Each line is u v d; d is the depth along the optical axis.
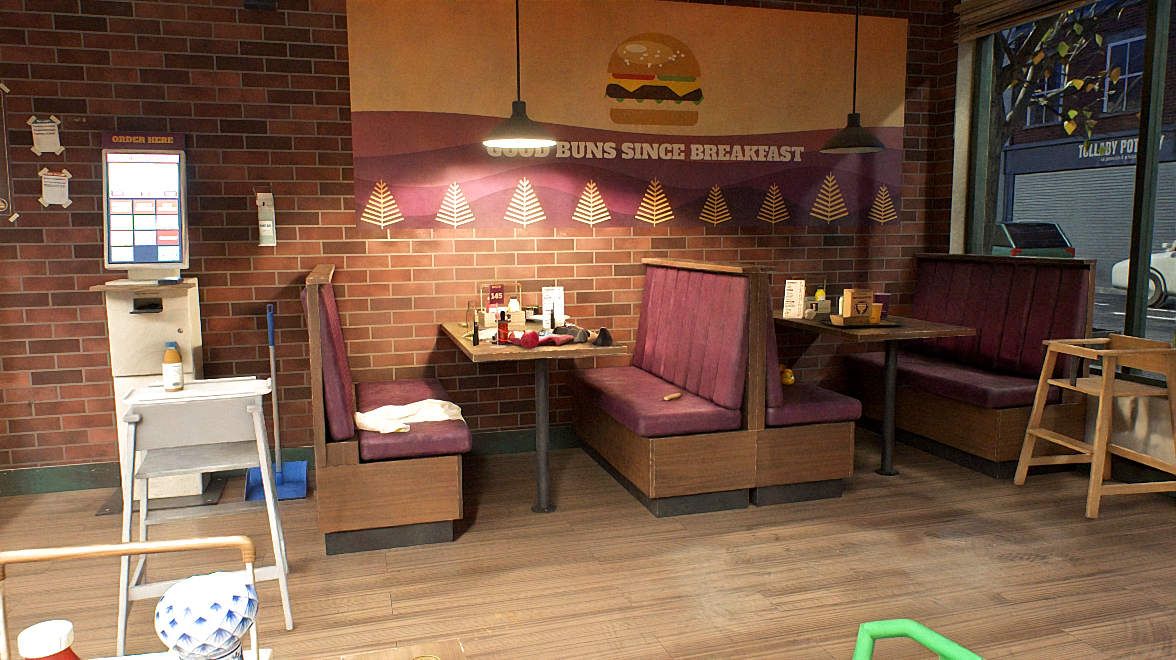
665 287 4.372
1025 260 4.353
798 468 3.693
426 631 2.564
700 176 4.735
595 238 4.602
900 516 3.545
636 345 4.689
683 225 4.741
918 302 5.162
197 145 3.981
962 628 2.554
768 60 4.770
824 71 4.879
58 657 0.716
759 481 3.644
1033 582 2.879
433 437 3.213
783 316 4.557
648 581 2.913
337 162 4.171
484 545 3.258
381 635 2.541
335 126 4.148
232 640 0.563
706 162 4.735
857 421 5.149
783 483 3.680
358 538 3.192
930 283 5.084
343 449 3.116
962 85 4.975
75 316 3.920
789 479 3.686
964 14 4.835
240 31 3.976
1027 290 4.357
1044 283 4.257
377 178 4.234
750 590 2.834
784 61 4.799
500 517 3.574
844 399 3.761
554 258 4.549
